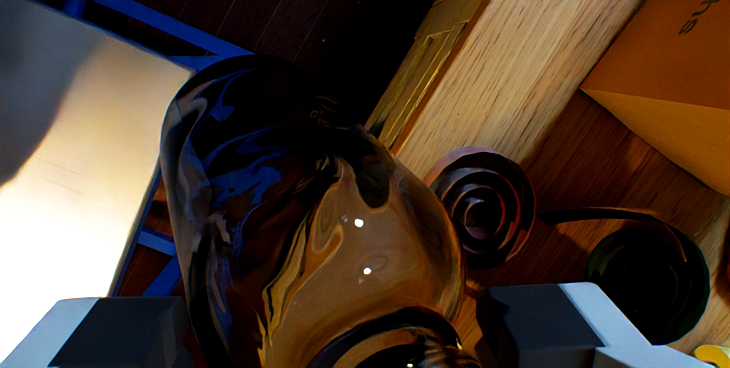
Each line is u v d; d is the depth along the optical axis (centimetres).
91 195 51.0
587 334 6.5
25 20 47.5
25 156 50.0
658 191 38.5
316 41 122.3
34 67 48.4
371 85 110.1
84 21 50.6
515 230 35.8
